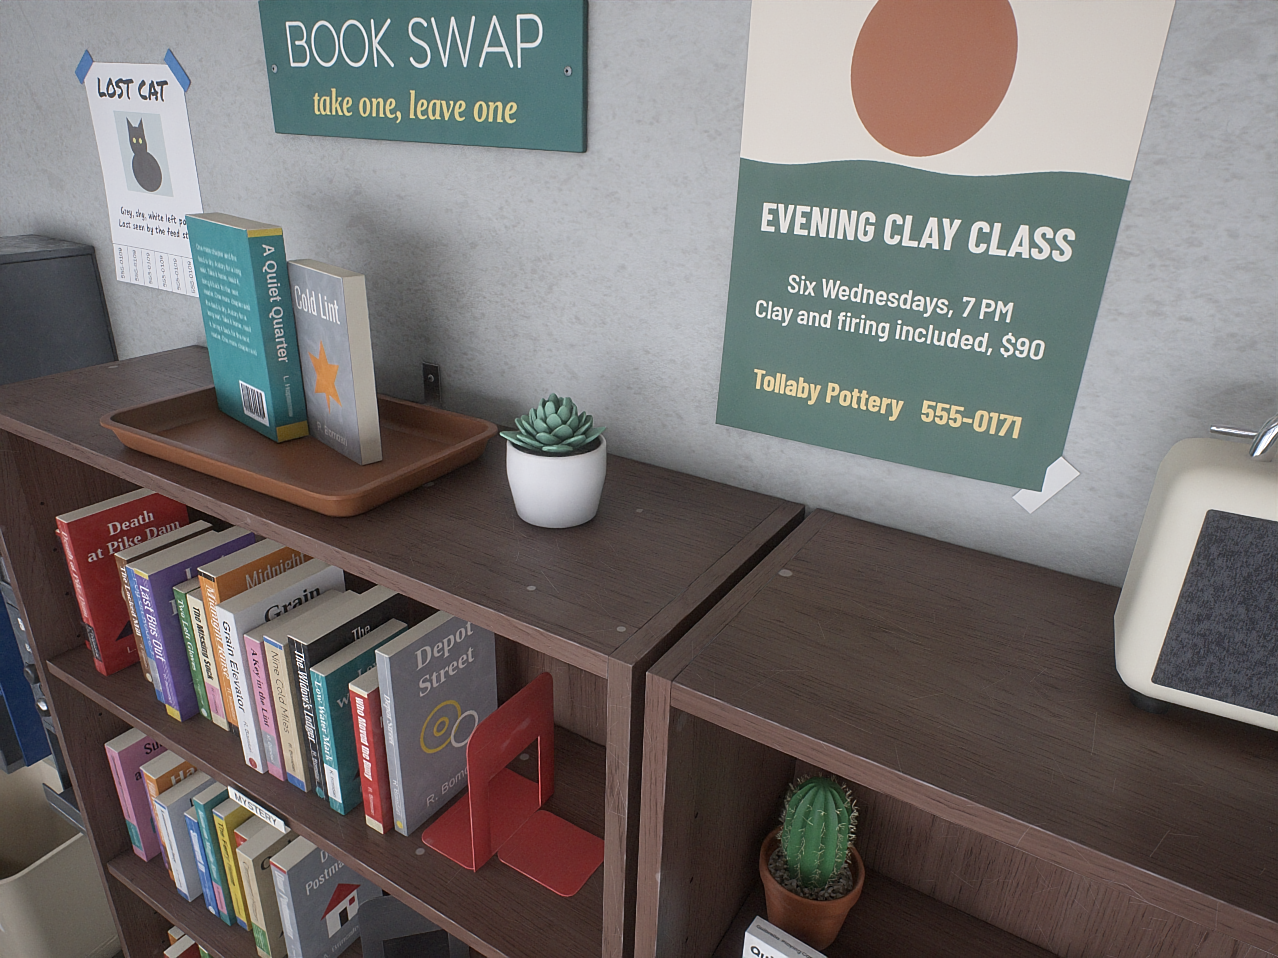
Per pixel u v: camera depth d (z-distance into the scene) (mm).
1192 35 513
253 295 777
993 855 750
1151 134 539
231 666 873
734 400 750
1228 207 530
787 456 751
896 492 708
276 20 891
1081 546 644
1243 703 461
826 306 683
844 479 729
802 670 528
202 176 1054
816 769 823
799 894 724
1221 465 445
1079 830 415
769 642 555
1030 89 564
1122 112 542
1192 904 387
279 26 891
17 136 1250
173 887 1196
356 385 762
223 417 901
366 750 810
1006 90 571
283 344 807
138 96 1067
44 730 1648
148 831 1224
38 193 1271
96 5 1054
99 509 1007
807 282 686
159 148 1077
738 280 717
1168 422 586
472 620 595
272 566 932
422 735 826
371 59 841
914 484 697
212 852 1090
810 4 619
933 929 767
